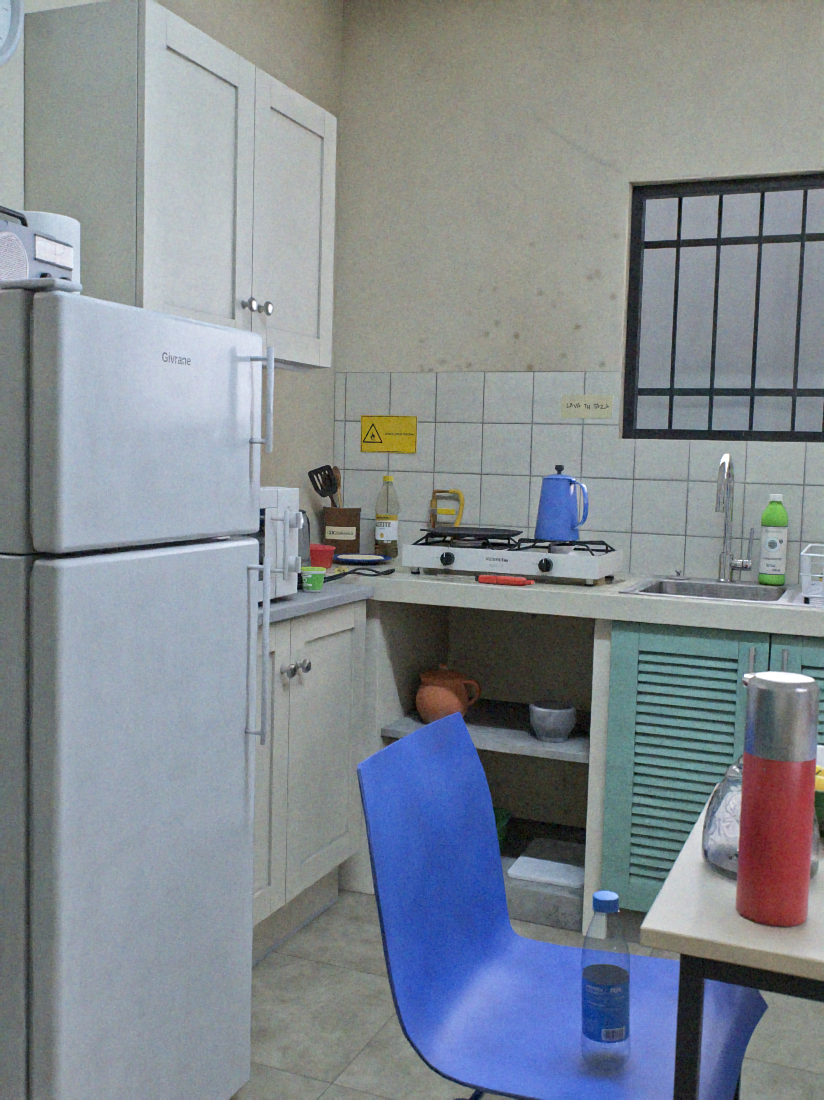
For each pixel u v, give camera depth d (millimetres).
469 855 1758
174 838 1855
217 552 1927
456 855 1724
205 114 2432
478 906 1758
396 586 3031
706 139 3212
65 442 1554
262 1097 2159
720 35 3181
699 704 2760
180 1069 1911
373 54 3592
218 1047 2022
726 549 3162
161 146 2281
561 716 3017
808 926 1214
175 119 2333
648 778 2825
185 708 1863
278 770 2634
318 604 2731
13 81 2308
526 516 3490
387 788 1562
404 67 3554
